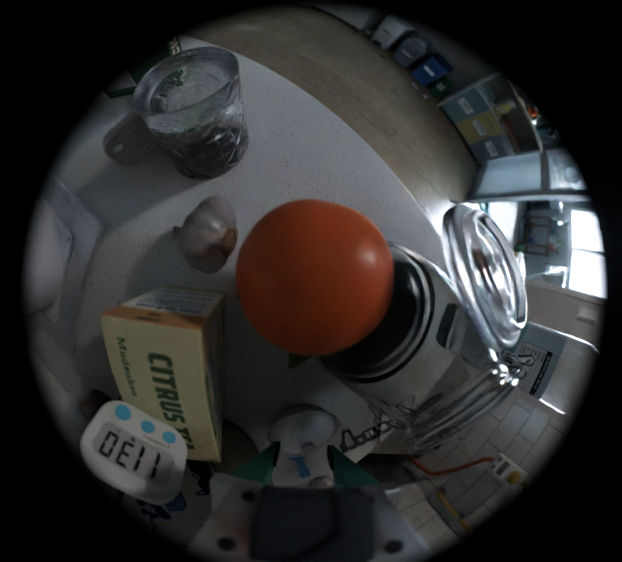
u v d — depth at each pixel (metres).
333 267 0.076
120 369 0.075
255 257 0.083
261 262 0.081
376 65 0.858
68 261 0.101
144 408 0.083
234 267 0.178
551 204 1.427
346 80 0.858
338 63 0.795
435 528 0.233
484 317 0.072
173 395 0.088
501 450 0.343
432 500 0.394
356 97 0.916
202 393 0.093
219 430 0.128
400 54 0.773
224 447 0.145
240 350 0.197
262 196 0.171
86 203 0.104
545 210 1.623
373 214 0.208
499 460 0.283
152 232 0.145
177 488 0.052
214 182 0.154
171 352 0.084
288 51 0.677
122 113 0.087
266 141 0.158
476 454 0.418
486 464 0.352
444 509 0.323
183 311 0.106
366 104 0.948
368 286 0.081
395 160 1.105
